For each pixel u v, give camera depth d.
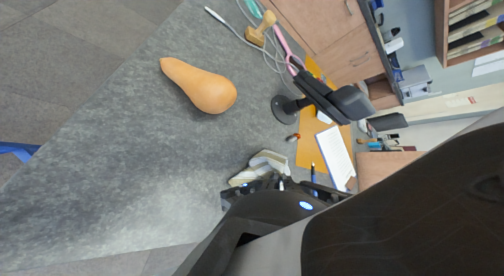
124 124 0.141
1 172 0.468
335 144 0.463
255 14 0.333
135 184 0.137
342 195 0.098
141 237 0.132
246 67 0.275
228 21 0.270
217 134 0.204
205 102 0.153
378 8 1.125
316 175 0.356
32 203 0.100
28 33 0.565
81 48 0.653
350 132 0.614
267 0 0.951
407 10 1.107
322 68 1.435
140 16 0.844
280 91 0.333
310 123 0.393
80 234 0.110
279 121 0.305
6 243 0.091
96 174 0.122
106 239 0.118
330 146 0.434
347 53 1.230
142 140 0.148
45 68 0.573
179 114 0.177
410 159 0.456
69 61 0.620
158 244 0.138
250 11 0.323
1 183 0.464
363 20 0.972
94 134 0.127
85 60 0.653
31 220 0.099
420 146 2.573
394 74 1.409
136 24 0.821
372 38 1.076
